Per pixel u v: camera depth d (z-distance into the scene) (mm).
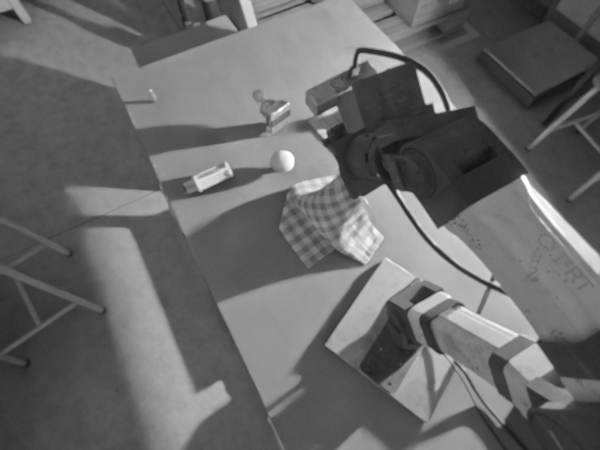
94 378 1363
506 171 305
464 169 316
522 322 677
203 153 835
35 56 2088
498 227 289
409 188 347
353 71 426
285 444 590
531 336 666
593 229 1647
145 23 2216
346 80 440
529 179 1758
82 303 1335
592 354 248
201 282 1525
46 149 1809
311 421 605
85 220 1644
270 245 739
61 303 1483
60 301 1486
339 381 631
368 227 733
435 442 593
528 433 600
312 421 605
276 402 616
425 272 717
